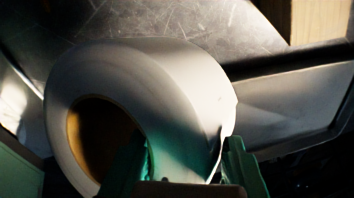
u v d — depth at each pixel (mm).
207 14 287
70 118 165
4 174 265
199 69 167
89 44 139
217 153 155
